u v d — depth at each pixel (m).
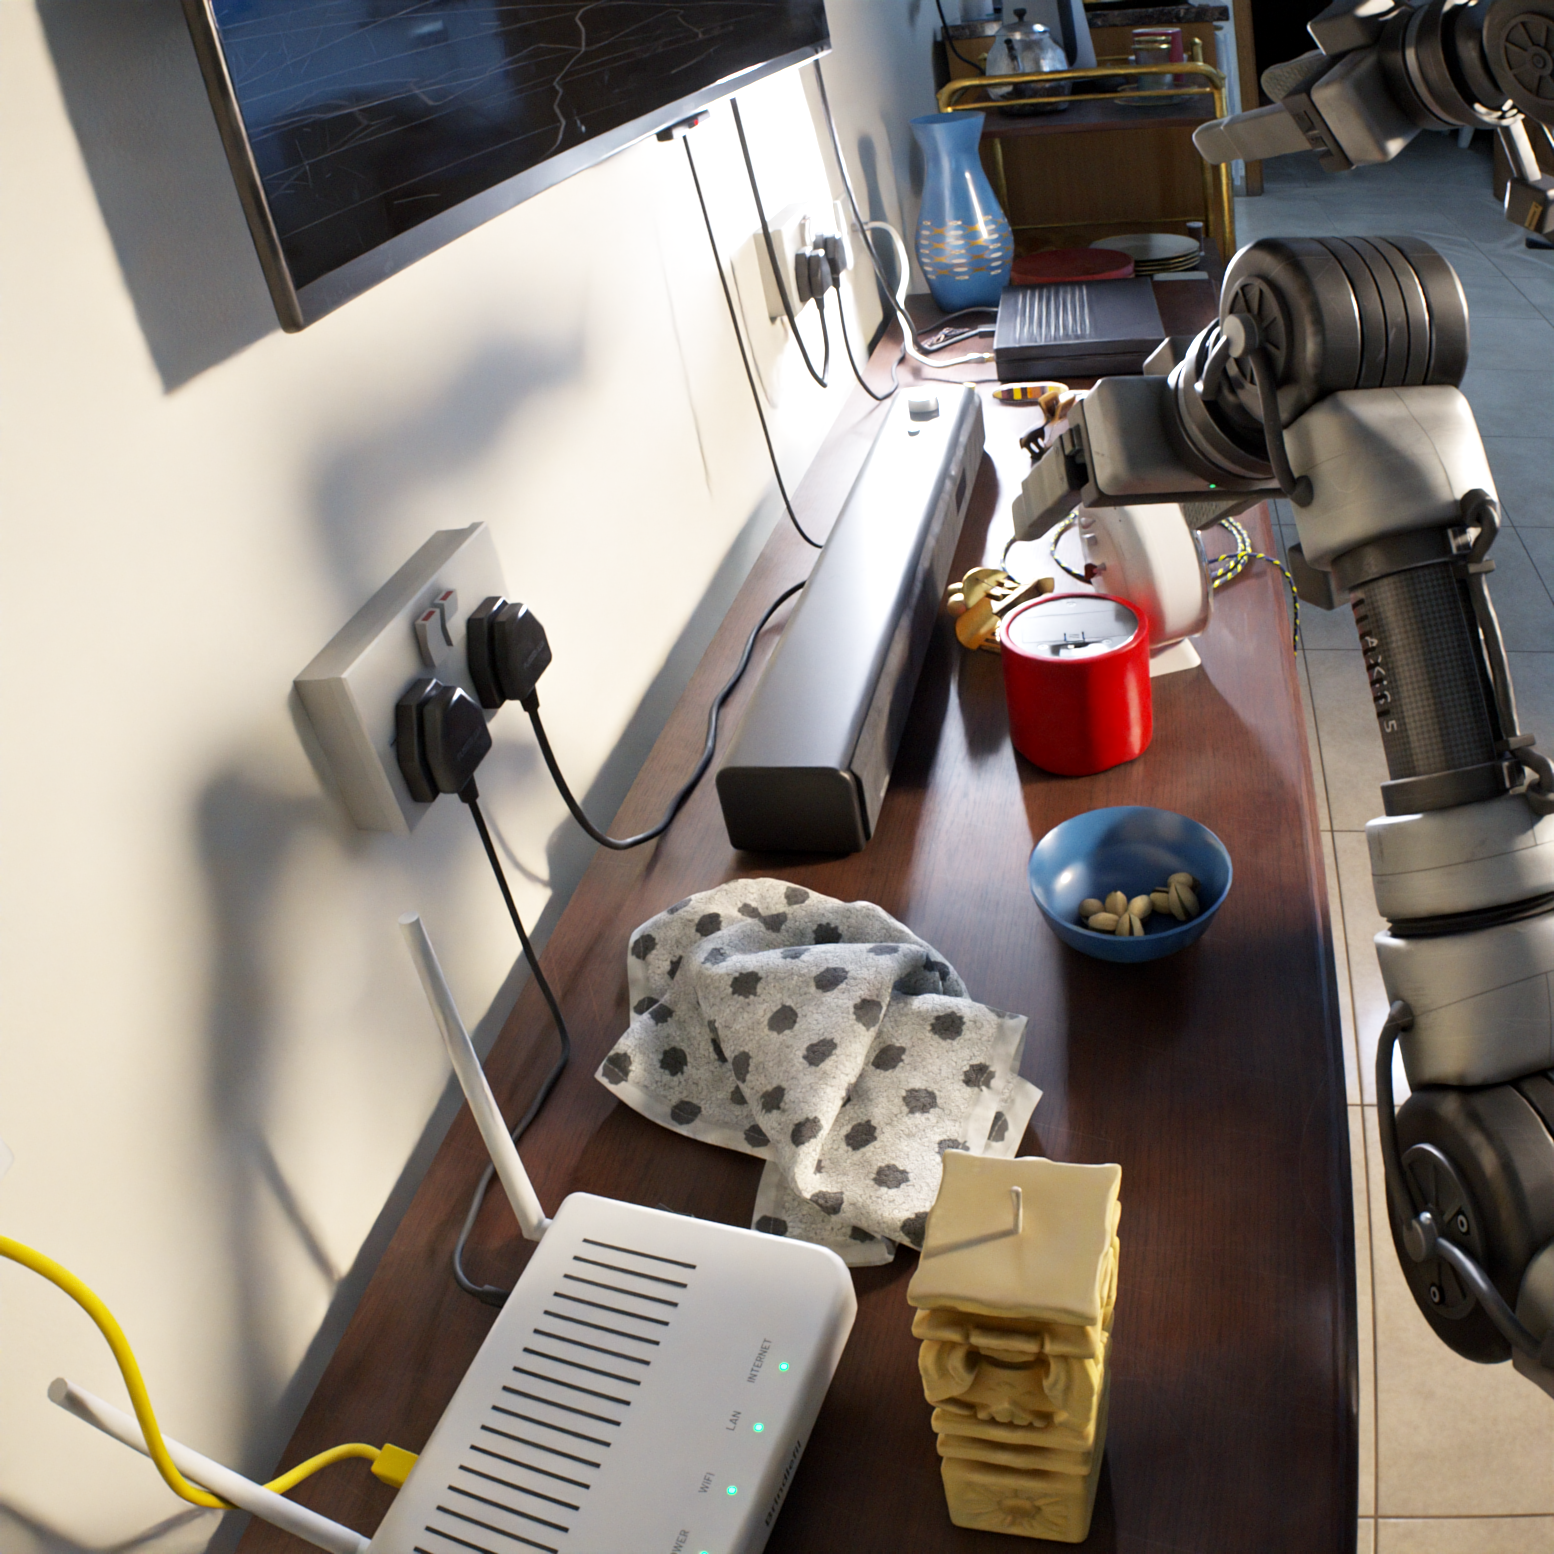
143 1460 0.428
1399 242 0.389
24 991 0.395
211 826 0.490
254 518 0.510
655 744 0.877
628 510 0.880
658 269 0.920
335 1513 0.456
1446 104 0.483
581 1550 0.403
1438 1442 0.862
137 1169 0.443
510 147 0.578
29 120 0.369
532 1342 0.479
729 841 0.774
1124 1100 0.563
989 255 1.514
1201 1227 0.500
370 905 0.598
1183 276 1.851
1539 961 0.352
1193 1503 0.404
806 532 1.110
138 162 0.423
